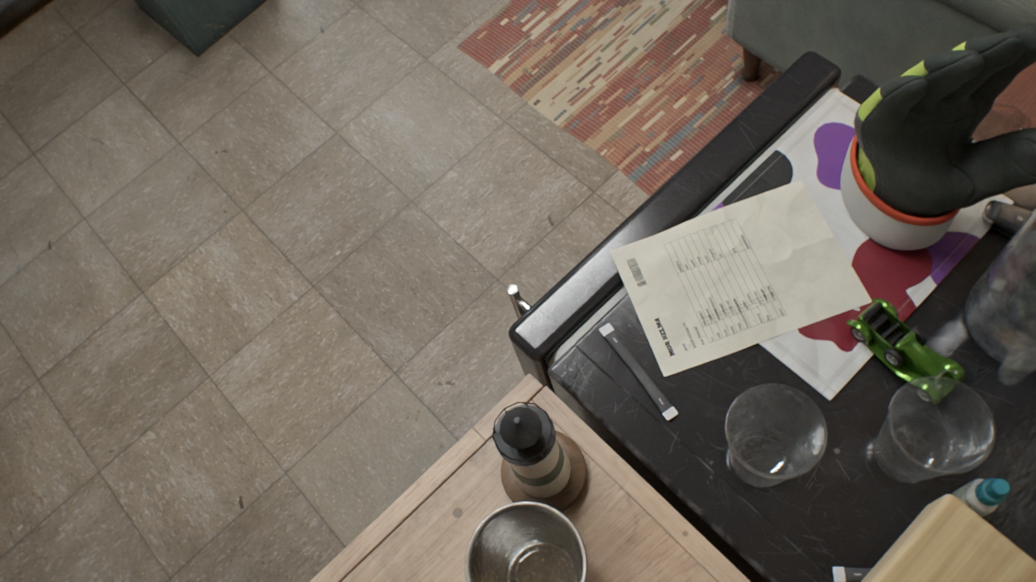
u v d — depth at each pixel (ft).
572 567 2.089
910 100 2.020
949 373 2.285
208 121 6.850
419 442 5.388
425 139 6.432
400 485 5.285
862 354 2.403
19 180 6.892
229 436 5.607
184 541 5.338
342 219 6.227
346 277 6.005
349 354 5.736
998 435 2.259
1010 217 2.468
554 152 6.200
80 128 7.040
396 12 7.059
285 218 6.310
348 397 5.599
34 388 6.001
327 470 5.400
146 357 5.970
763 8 5.226
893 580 0.761
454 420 5.417
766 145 2.803
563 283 2.673
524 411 1.768
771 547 2.225
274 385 5.720
